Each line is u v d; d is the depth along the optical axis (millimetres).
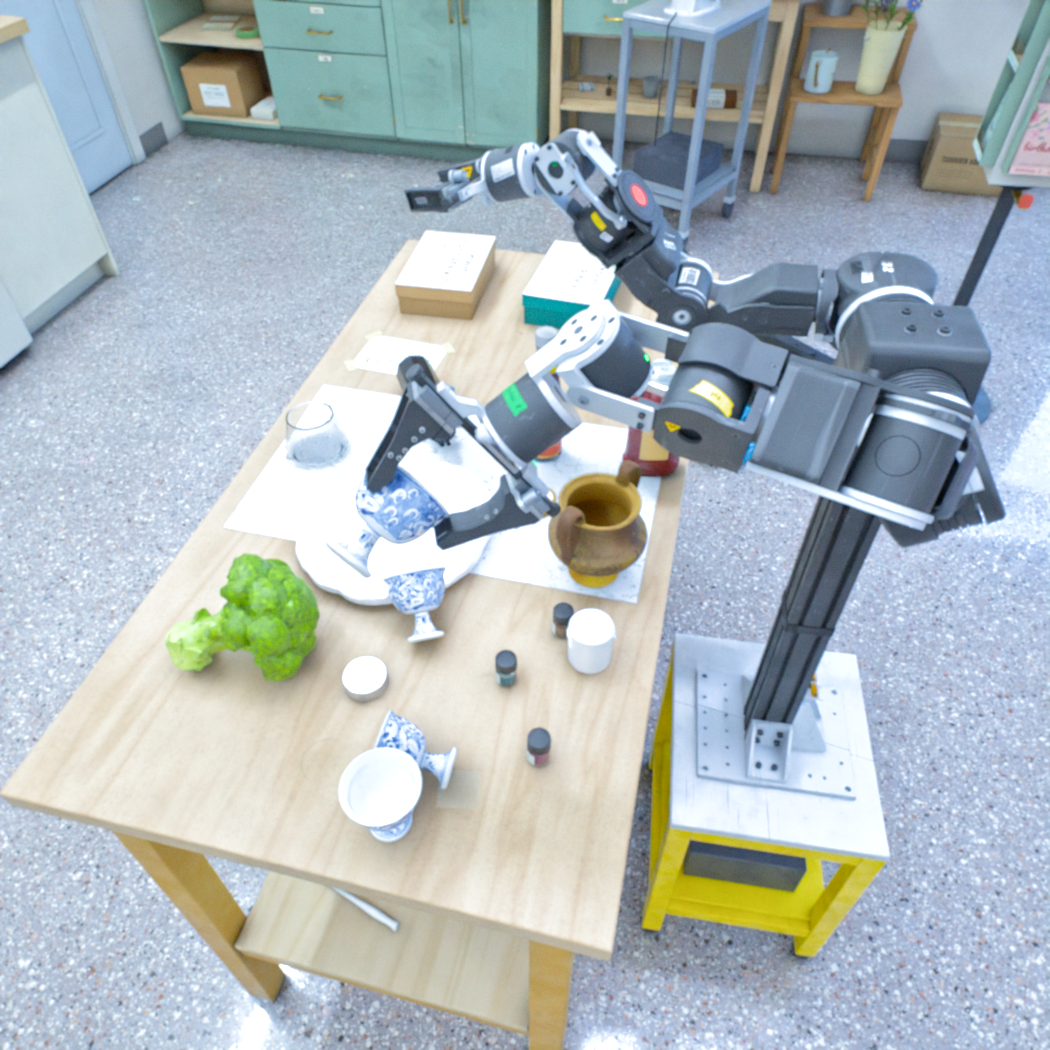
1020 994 1500
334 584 1038
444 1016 1480
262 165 4160
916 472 521
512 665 925
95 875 1667
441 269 1527
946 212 3683
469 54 3754
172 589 1066
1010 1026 1465
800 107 4026
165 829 841
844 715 1350
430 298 1497
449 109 3952
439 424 592
